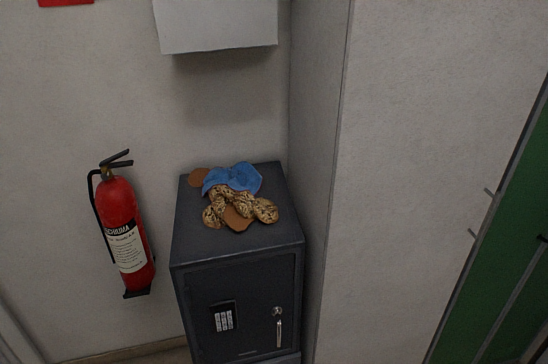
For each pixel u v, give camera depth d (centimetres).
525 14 60.7
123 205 103.8
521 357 157.4
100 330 152.0
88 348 156.7
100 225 110.6
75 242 124.2
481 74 65.5
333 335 104.3
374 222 81.2
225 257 86.7
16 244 119.4
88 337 152.8
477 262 105.3
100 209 101.8
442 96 66.2
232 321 100.1
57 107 98.2
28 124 99.0
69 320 144.6
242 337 107.1
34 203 112.6
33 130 100.1
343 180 72.2
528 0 59.4
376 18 55.4
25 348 140.4
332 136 70.1
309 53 82.0
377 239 84.8
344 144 67.3
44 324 142.7
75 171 109.7
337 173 70.9
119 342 159.1
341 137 66.3
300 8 86.7
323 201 81.5
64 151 105.4
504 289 117.9
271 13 82.7
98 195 101.5
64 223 119.0
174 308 154.7
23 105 96.0
